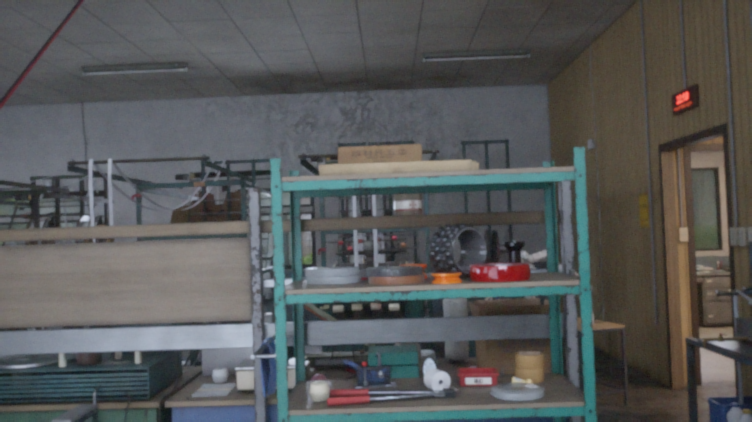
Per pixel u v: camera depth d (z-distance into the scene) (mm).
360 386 2499
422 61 8536
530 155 10109
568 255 2649
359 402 2249
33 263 2719
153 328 2713
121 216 10205
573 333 2638
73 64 8084
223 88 9687
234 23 6767
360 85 9793
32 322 2712
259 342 2662
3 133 10284
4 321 2714
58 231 2733
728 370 6646
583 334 2193
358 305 4800
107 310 2707
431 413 2199
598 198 7899
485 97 10150
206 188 8189
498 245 8096
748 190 4599
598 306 8044
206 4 6180
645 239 6490
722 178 10039
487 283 2209
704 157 10054
